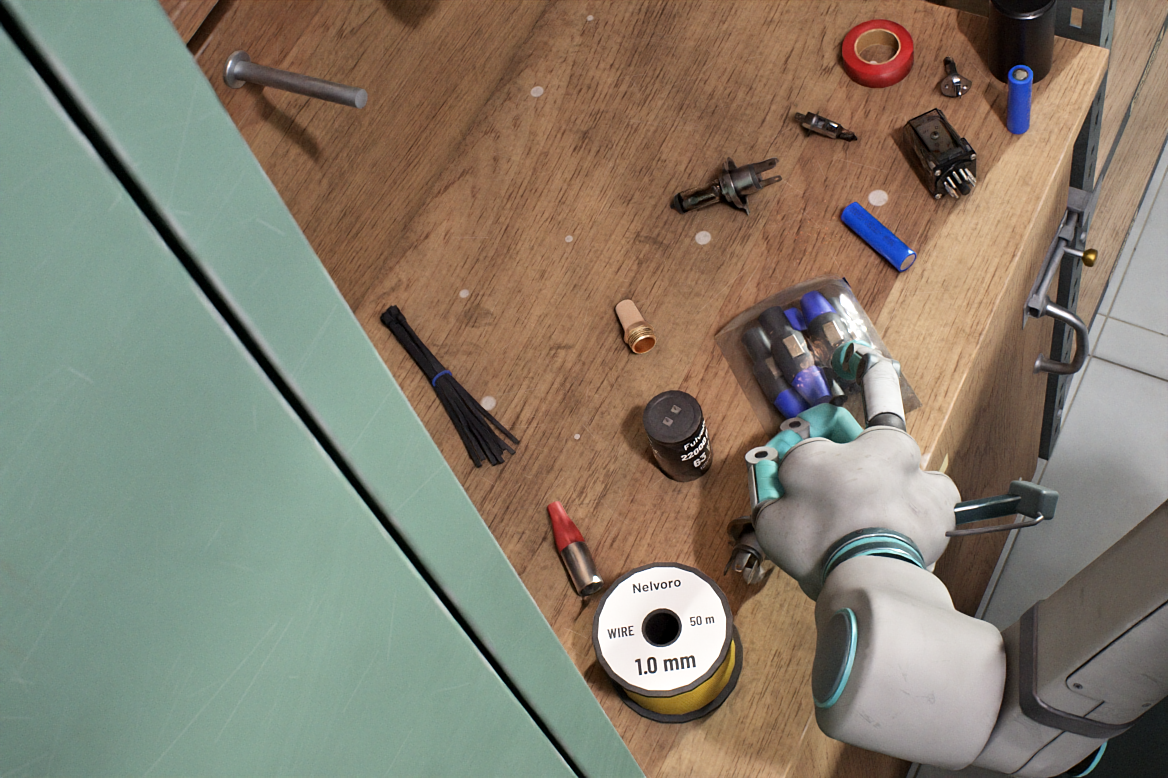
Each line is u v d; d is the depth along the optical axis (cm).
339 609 42.9
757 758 107.8
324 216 122.7
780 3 138.5
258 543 38.1
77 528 31.8
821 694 82.9
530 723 59.3
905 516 93.5
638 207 131.1
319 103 117.2
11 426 29.1
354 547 42.5
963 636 82.0
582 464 120.9
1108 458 201.2
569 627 114.8
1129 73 165.8
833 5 137.3
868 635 81.0
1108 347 208.4
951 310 121.2
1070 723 78.4
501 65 139.6
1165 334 208.0
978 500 96.2
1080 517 198.2
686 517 117.2
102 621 33.6
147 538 34.1
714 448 119.4
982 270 122.3
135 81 29.1
